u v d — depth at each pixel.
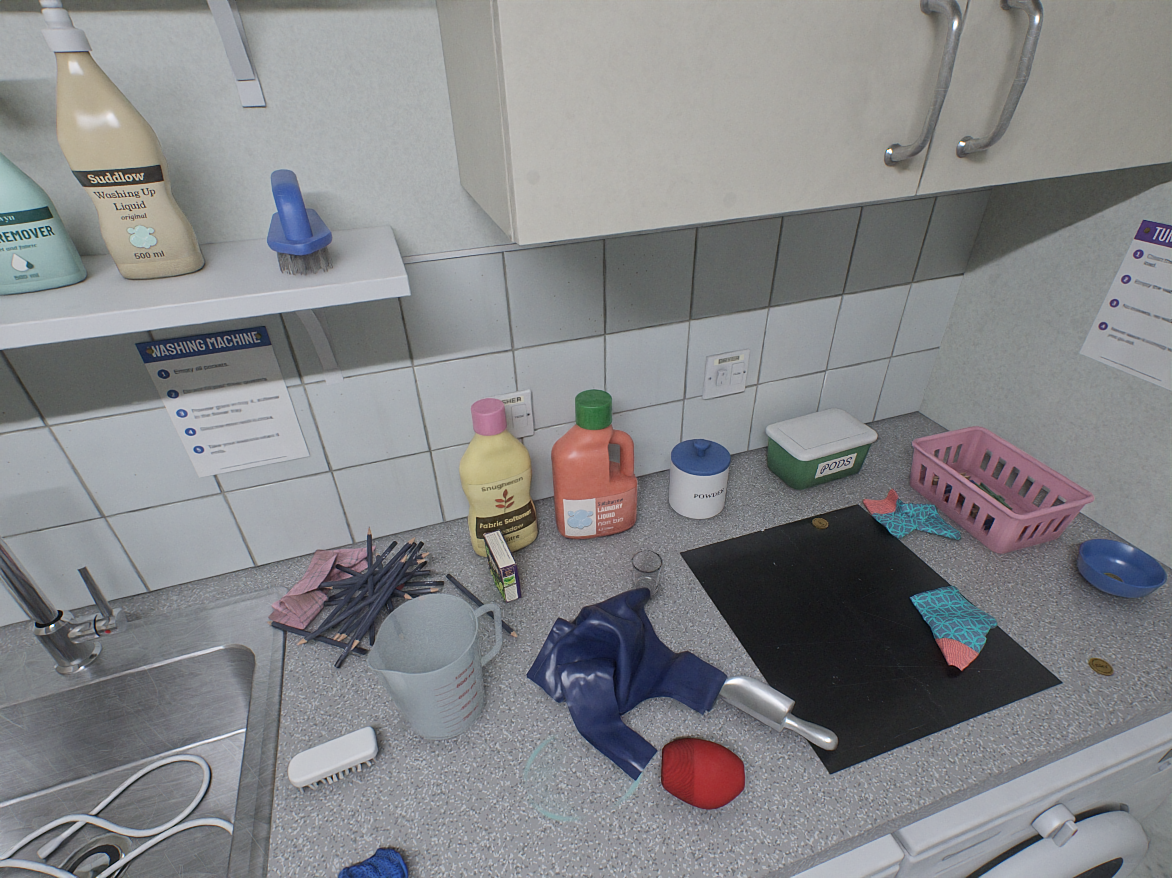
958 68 0.609
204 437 0.862
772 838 0.648
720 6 0.509
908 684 0.792
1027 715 0.755
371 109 0.730
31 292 0.609
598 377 1.028
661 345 1.035
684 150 0.562
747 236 0.980
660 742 0.737
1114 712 0.757
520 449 0.931
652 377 1.064
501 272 0.879
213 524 0.939
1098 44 0.648
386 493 1.011
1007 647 0.835
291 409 0.881
